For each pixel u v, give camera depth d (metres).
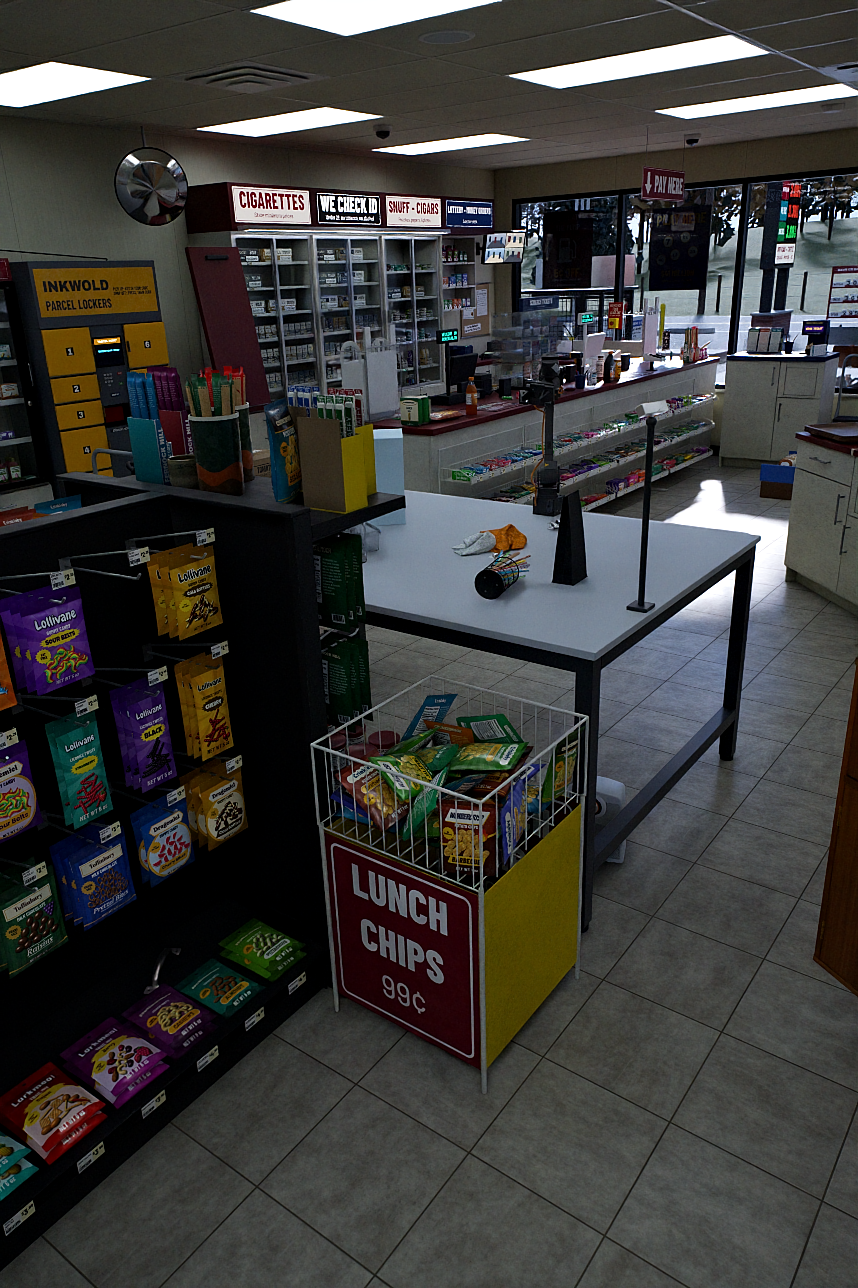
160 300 6.694
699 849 3.027
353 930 2.269
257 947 2.356
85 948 2.298
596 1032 2.322
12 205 5.737
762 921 2.690
